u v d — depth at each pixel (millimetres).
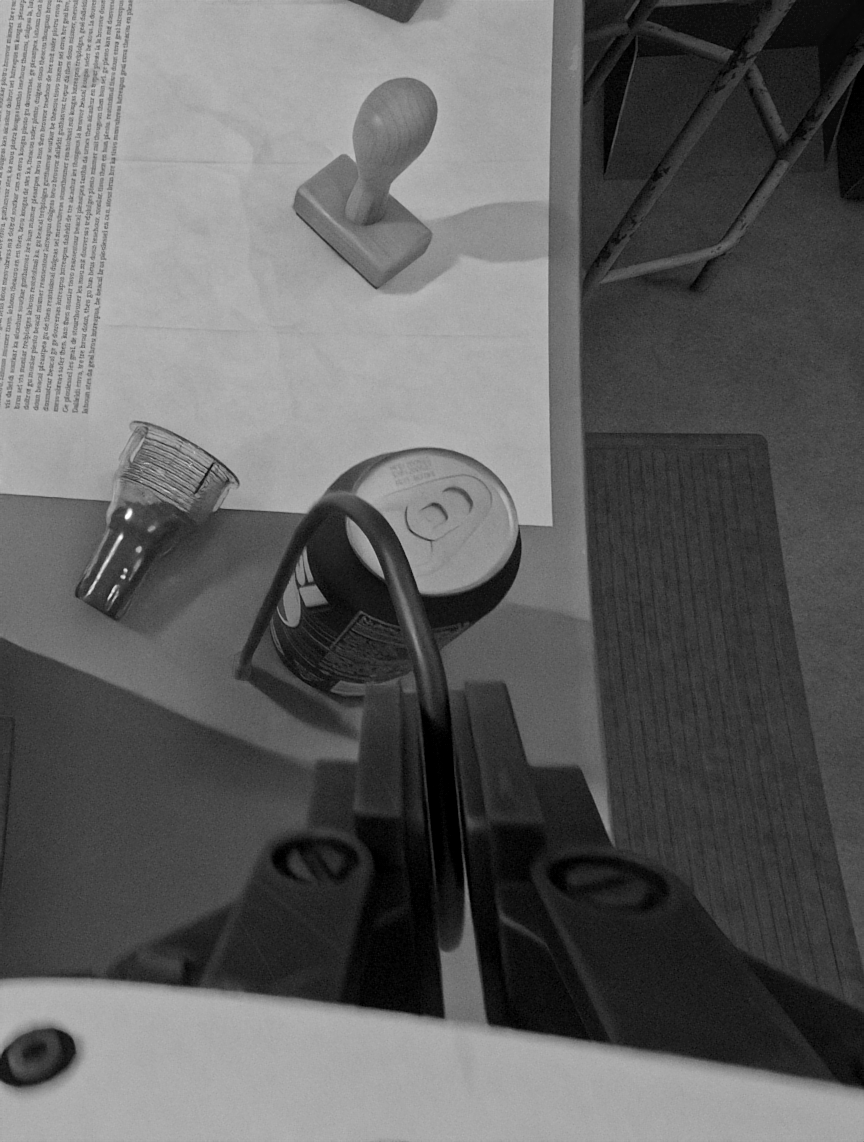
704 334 1434
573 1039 90
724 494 1351
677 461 1370
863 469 1356
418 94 366
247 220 445
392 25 472
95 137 465
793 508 1345
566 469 398
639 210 1101
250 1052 64
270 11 480
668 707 1264
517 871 97
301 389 417
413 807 102
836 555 1322
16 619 391
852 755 1243
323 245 439
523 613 380
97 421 418
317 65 469
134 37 481
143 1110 60
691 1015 73
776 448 1373
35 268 444
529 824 95
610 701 1271
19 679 383
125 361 426
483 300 424
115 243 446
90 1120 60
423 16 473
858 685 1268
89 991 74
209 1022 68
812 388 1397
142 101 469
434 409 410
